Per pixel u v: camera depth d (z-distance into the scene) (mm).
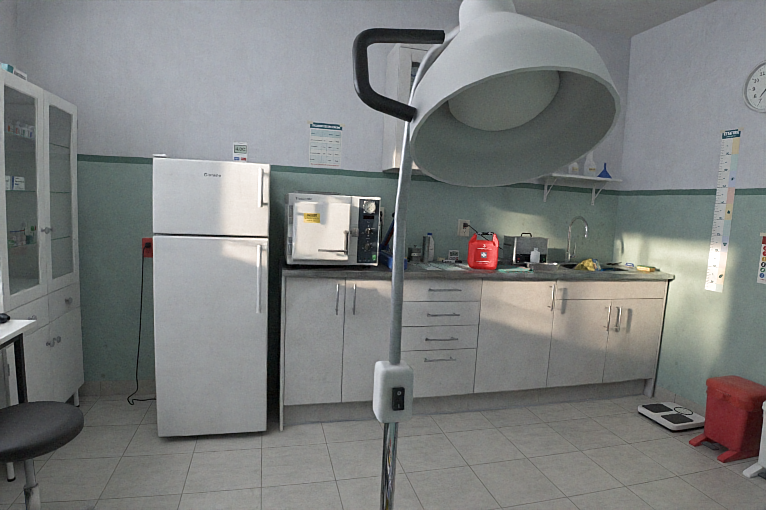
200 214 2141
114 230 2628
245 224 2200
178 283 2153
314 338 2430
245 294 2242
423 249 2954
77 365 2467
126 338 2719
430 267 2710
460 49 251
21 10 2353
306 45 2779
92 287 2634
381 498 565
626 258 3428
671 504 1916
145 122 2599
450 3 2979
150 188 2652
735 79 2567
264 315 2279
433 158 336
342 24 2817
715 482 2085
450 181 345
